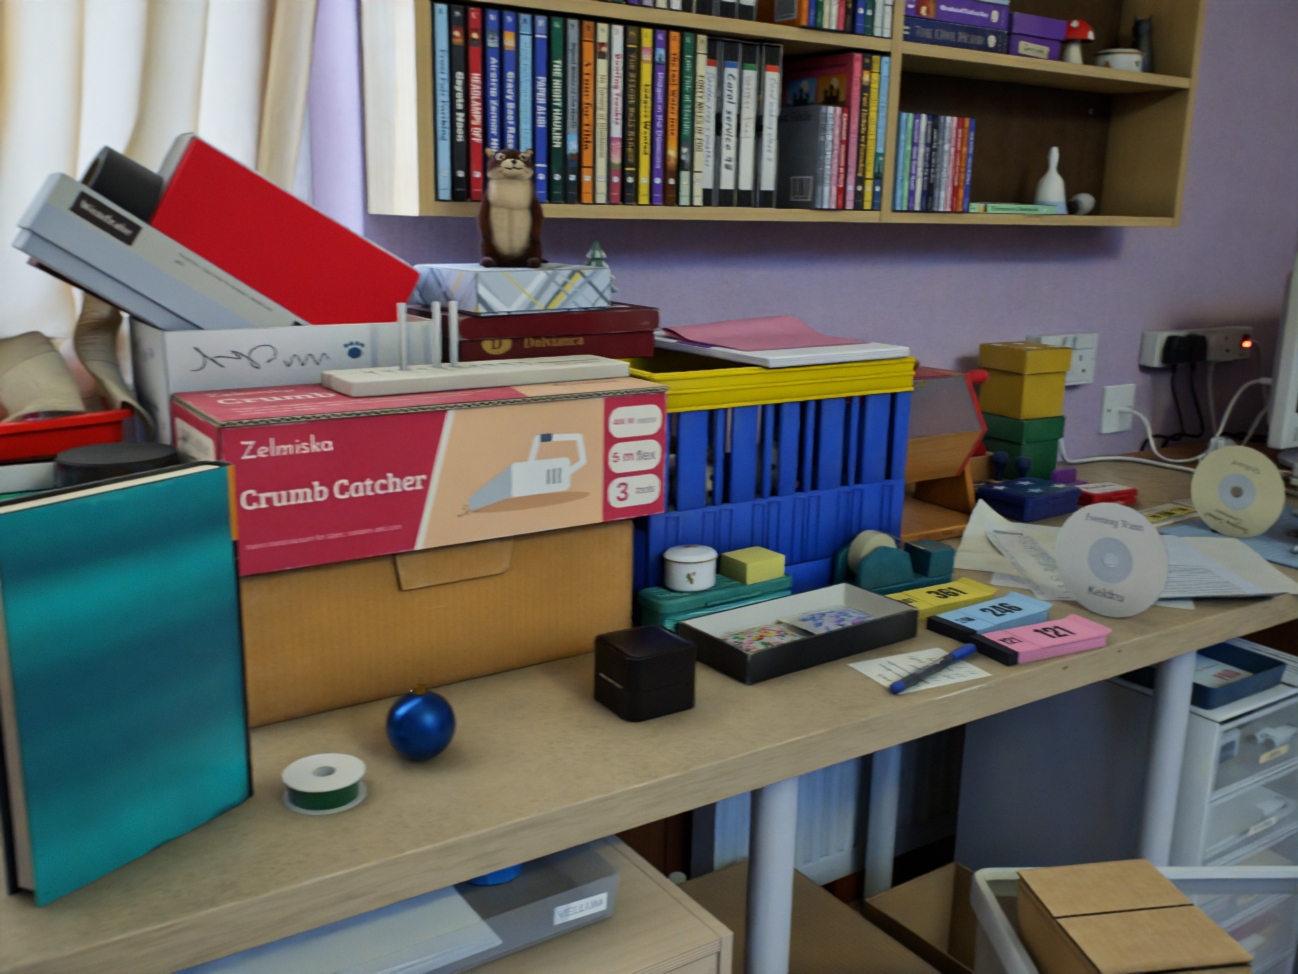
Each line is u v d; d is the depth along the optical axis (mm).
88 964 655
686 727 944
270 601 911
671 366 1385
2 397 984
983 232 1858
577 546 1063
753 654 1024
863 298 1747
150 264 941
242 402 922
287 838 767
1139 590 1196
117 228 923
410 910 833
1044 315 1980
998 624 1162
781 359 1165
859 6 1449
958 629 1145
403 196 1221
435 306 1025
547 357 1124
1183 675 1326
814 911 1514
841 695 1012
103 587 690
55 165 1008
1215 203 2180
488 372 1019
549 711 968
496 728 935
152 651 725
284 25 1109
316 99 1391
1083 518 1229
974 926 1607
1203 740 1359
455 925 817
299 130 1124
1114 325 2090
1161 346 2119
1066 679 1112
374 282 1118
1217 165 2160
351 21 1272
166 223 1007
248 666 912
